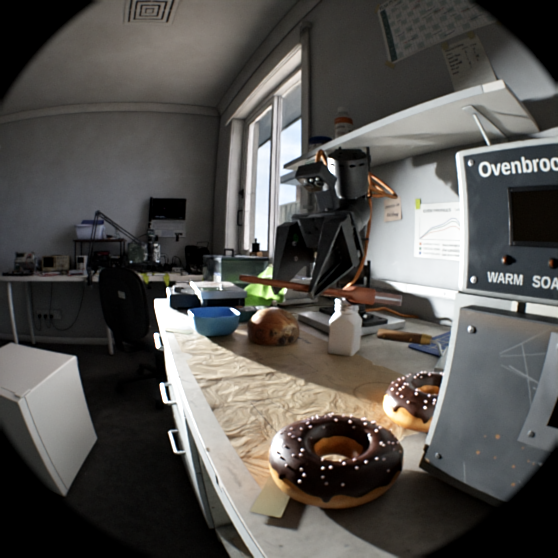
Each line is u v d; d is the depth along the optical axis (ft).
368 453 0.555
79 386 3.331
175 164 8.971
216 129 9.456
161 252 8.997
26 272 5.577
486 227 0.474
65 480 2.076
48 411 2.326
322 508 0.506
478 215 0.489
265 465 0.683
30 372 2.472
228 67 6.558
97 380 5.672
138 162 8.420
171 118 8.730
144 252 8.124
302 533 0.420
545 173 0.337
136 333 4.794
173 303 2.692
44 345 6.936
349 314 1.621
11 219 6.438
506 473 0.305
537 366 0.317
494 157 0.437
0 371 2.157
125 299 4.715
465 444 0.417
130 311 4.725
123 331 4.906
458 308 0.544
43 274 5.876
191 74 6.734
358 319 1.637
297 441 0.622
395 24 2.377
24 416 1.797
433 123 1.738
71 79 5.352
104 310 5.115
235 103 7.183
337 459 0.706
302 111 4.305
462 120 1.575
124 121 8.018
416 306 2.586
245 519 0.462
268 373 1.368
